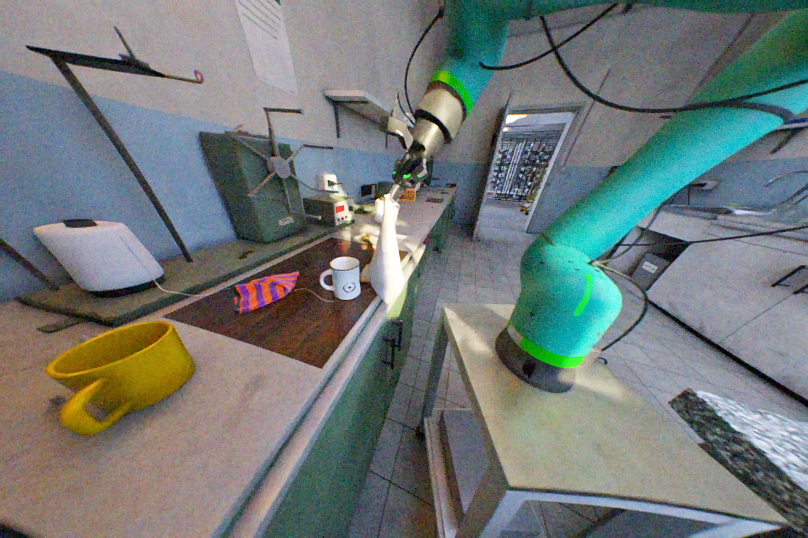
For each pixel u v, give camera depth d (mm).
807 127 2153
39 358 376
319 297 534
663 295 2082
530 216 4328
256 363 363
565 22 3101
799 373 1418
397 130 386
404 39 1969
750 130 340
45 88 488
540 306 374
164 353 299
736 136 345
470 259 2965
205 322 442
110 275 455
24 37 473
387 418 1080
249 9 773
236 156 634
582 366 478
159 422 292
